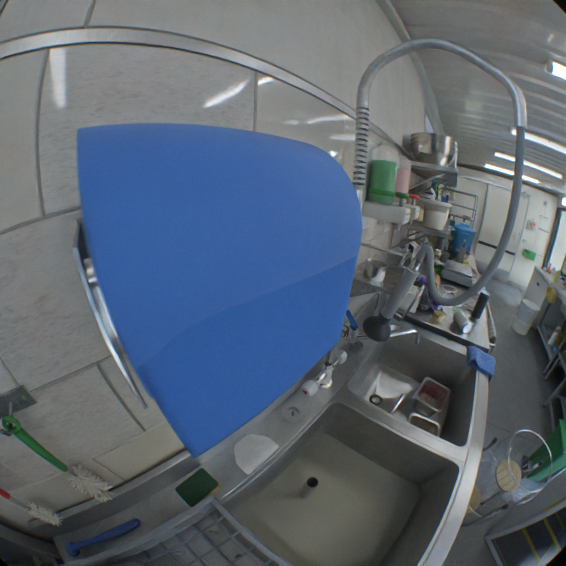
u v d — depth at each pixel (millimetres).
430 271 379
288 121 342
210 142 100
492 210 3327
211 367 107
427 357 916
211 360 106
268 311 127
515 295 3022
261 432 543
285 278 129
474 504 493
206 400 113
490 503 492
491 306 2695
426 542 200
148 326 75
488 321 983
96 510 208
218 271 93
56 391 186
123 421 280
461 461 368
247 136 126
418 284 1131
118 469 281
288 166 130
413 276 404
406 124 838
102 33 93
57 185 146
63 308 186
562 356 984
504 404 1162
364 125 370
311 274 150
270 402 174
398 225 621
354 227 181
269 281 119
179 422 103
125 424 284
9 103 62
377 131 612
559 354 1043
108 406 255
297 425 566
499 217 3248
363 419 590
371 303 1032
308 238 136
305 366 201
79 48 87
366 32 394
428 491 415
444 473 396
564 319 1492
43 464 153
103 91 138
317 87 360
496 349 1818
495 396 1273
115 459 274
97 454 243
